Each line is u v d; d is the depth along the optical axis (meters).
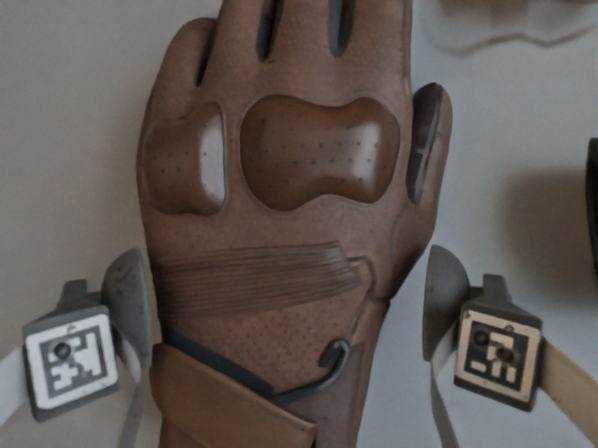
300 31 0.134
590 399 0.082
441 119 0.169
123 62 0.205
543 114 0.187
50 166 0.200
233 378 0.131
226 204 0.129
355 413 0.137
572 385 0.088
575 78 0.189
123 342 0.108
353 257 0.130
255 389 0.131
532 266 0.178
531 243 0.180
